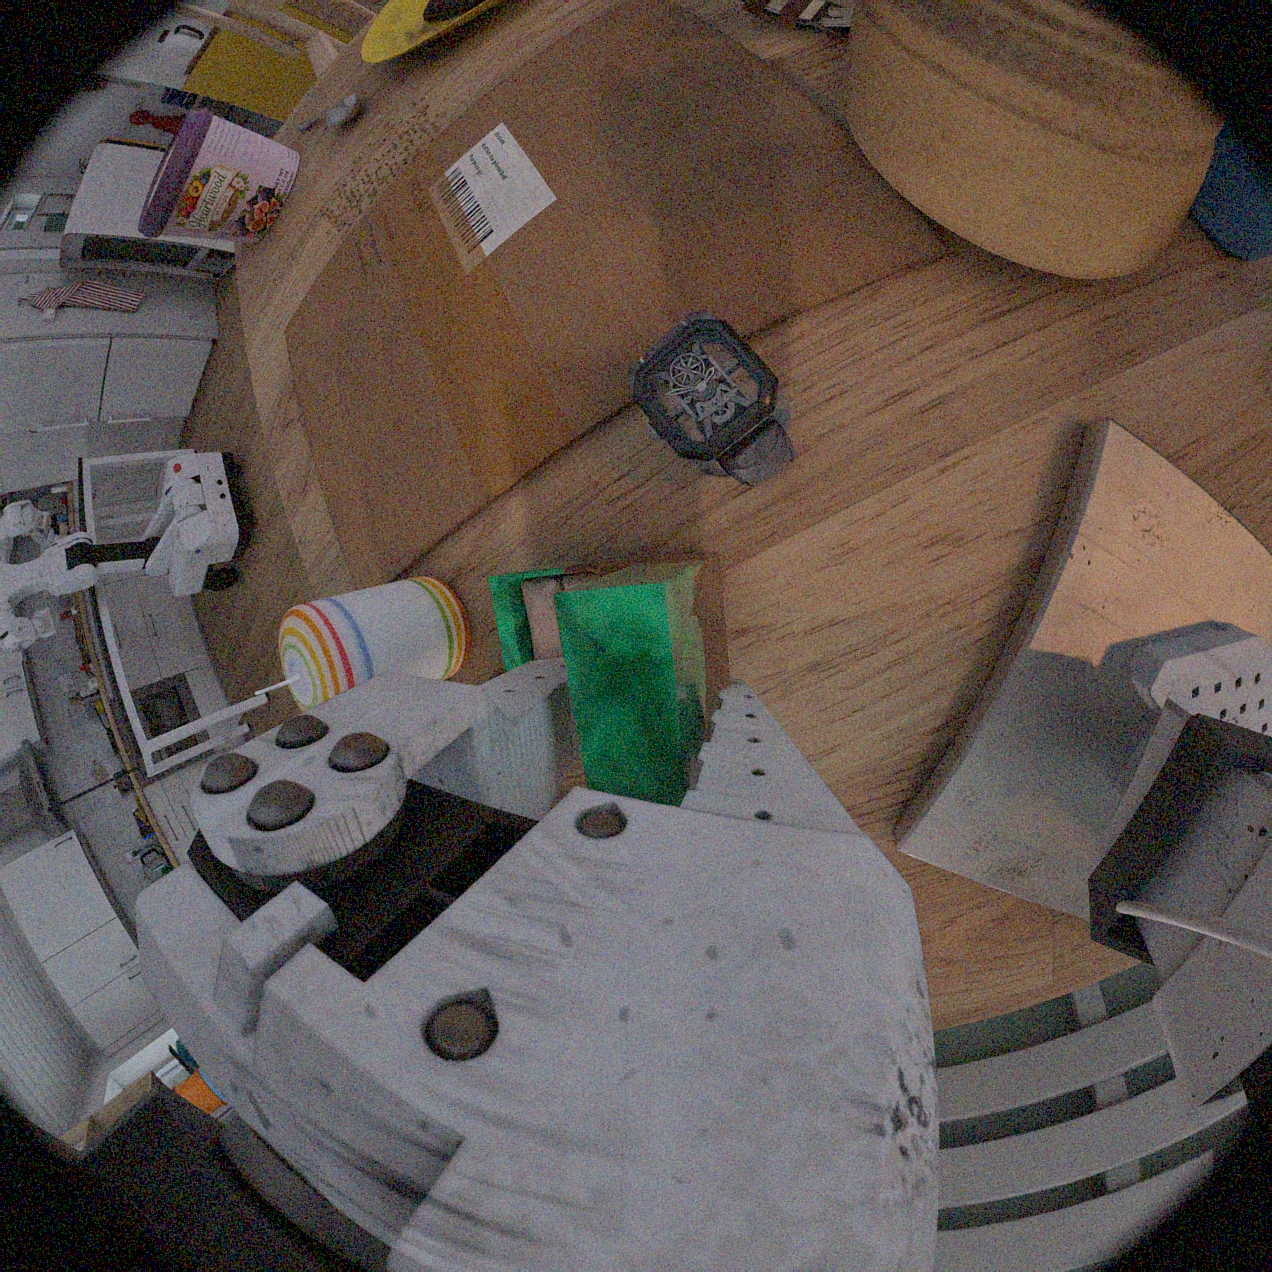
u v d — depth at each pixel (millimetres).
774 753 62
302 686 140
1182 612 75
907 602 126
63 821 1242
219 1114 509
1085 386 83
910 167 65
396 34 103
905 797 141
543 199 126
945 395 105
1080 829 103
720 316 120
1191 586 72
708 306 120
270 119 1063
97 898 1171
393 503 193
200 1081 291
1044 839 109
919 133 52
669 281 122
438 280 153
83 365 904
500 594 150
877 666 135
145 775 1497
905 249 91
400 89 129
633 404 143
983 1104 252
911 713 134
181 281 1303
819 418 122
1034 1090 224
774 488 134
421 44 97
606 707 70
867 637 134
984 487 108
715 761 59
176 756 1771
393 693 52
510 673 92
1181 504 69
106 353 984
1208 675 64
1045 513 101
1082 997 292
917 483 116
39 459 1021
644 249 121
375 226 158
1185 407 66
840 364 115
